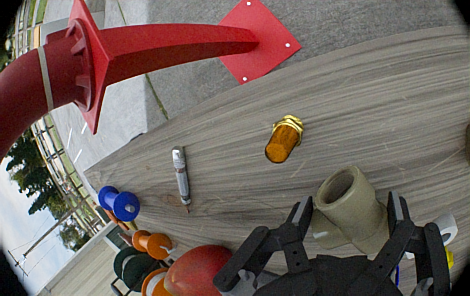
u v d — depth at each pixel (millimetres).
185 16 1004
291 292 72
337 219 115
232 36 692
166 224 380
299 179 167
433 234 56
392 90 96
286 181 175
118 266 570
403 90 92
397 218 85
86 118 340
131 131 1904
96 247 1267
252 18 847
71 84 229
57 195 26573
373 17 578
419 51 72
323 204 123
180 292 220
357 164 134
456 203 87
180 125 204
